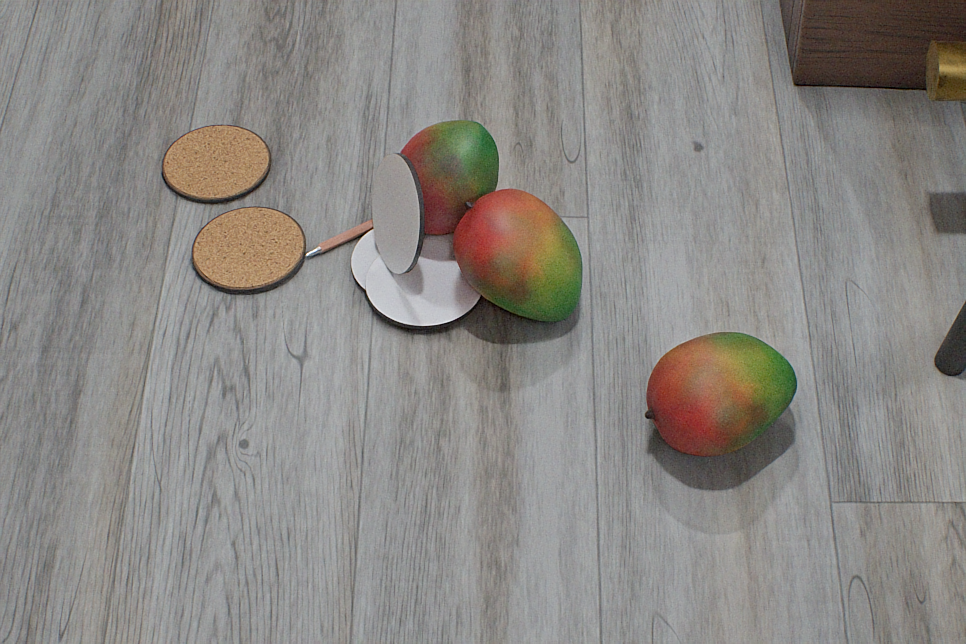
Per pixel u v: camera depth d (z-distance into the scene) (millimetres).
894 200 1671
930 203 1669
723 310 1580
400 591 1391
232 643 1359
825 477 1462
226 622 1371
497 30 1827
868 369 1536
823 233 1642
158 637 1361
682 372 1426
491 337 1559
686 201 1668
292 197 1670
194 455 1475
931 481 1458
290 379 1528
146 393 1518
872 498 1448
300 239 1622
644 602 1384
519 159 1703
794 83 1774
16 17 1846
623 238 1636
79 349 1549
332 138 1721
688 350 1440
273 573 1401
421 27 1830
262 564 1406
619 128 1732
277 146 1714
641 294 1592
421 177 1553
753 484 1457
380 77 1779
